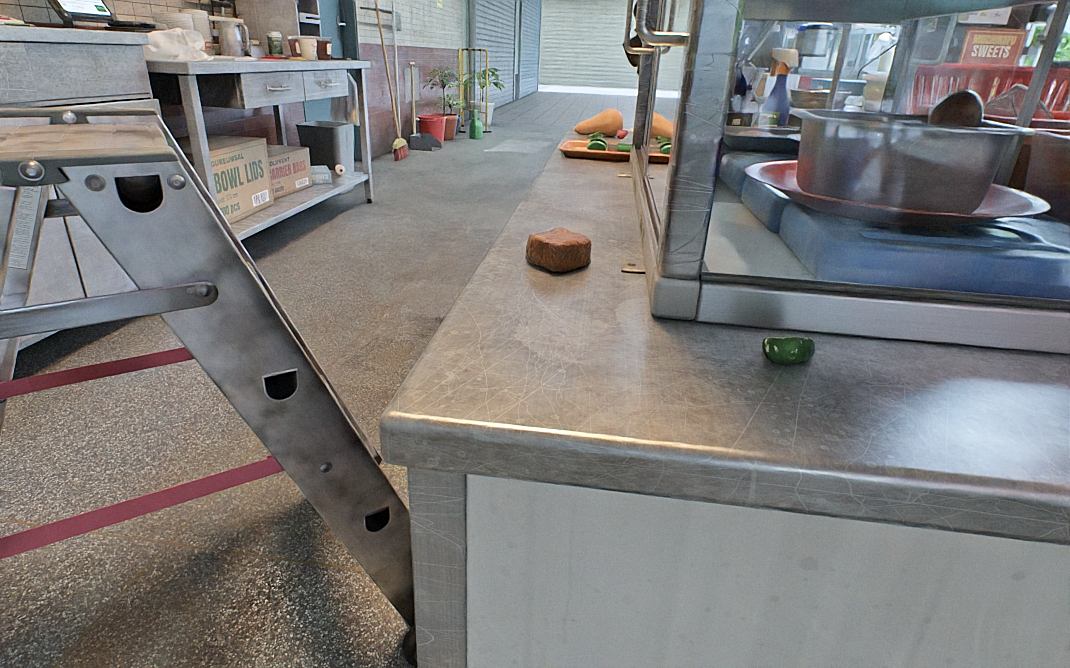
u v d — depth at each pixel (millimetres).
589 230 656
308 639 906
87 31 1590
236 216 2372
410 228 3015
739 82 1529
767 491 293
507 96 10905
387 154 5111
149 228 517
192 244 540
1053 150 667
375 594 985
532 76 14057
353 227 2992
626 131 1389
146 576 1001
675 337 410
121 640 893
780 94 1462
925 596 321
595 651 372
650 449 295
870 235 470
